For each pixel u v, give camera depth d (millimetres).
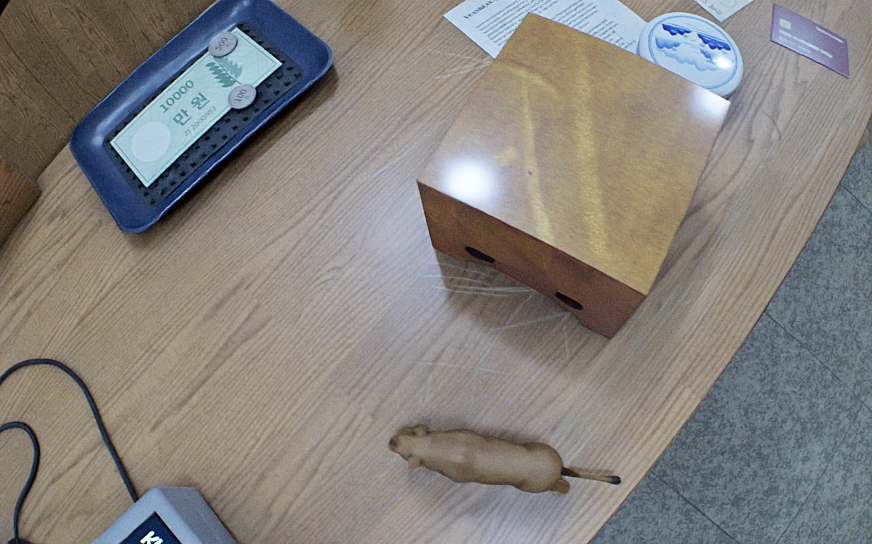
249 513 388
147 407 415
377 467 393
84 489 398
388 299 427
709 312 408
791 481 1201
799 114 451
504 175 331
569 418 394
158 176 463
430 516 381
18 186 448
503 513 379
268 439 403
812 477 1197
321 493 390
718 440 1246
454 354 413
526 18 366
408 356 414
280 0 521
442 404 403
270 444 402
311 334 423
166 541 326
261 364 419
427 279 430
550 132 336
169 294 440
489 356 411
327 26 506
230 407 411
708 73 425
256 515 388
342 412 406
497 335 414
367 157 462
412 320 422
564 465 385
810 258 1352
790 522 1172
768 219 426
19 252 464
